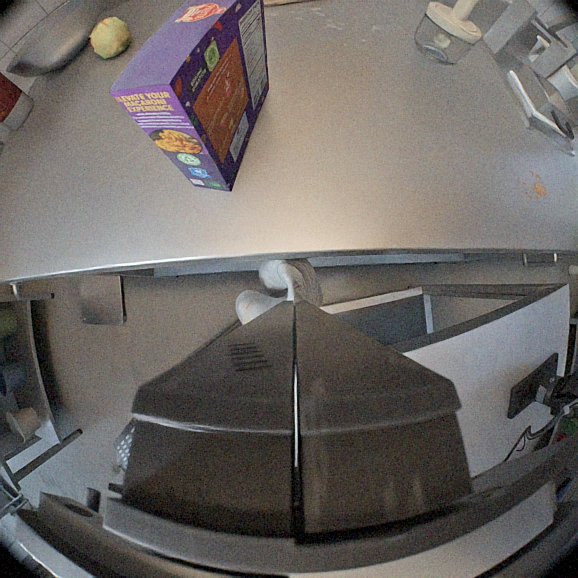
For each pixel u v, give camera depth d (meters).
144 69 0.065
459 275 1.116
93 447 1.040
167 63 0.065
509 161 0.204
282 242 0.195
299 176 0.197
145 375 1.068
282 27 0.201
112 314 1.021
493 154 0.204
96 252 0.191
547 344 0.286
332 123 0.199
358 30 0.204
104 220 0.192
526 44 0.215
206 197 0.195
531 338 0.285
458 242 0.199
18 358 0.797
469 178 0.201
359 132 0.199
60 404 1.040
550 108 0.162
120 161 0.193
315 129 0.198
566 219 0.207
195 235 0.194
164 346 1.075
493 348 0.282
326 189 0.197
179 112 0.086
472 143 0.203
